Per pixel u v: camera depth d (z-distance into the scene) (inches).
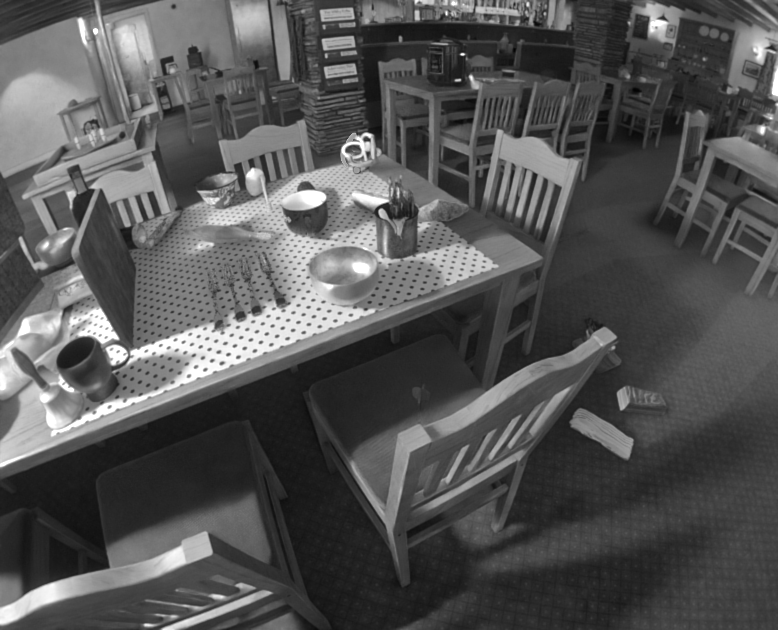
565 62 175.80
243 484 30.96
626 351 63.53
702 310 70.64
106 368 22.67
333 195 44.30
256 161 57.18
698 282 77.80
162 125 218.53
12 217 28.13
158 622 19.78
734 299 72.98
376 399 36.64
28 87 175.00
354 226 38.55
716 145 68.37
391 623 36.35
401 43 137.31
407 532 44.12
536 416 25.33
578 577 38.15
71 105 186.84
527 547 41.61
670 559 37.63
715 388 55.83
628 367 60.84
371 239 36.56
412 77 110.07
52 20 141.88
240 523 28.22
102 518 27.99
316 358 65.59
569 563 39.53
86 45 185.46
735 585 33.13
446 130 100.96
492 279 31.94
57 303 31.82
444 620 36.30
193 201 117.51
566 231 94.11
